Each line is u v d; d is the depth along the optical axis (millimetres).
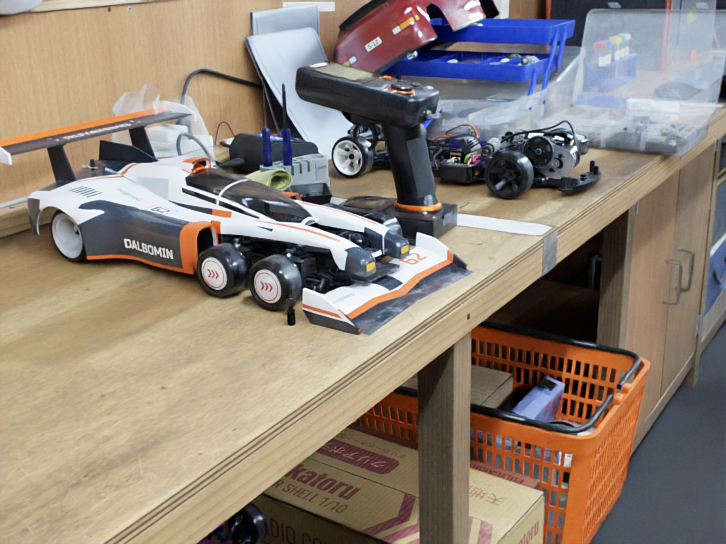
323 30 1719
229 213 990
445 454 1006
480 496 1417
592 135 1575
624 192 1356
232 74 1526
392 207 1143
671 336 2108
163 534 609
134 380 770
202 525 642
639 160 1463
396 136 1098
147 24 1353
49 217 1220
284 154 1290
